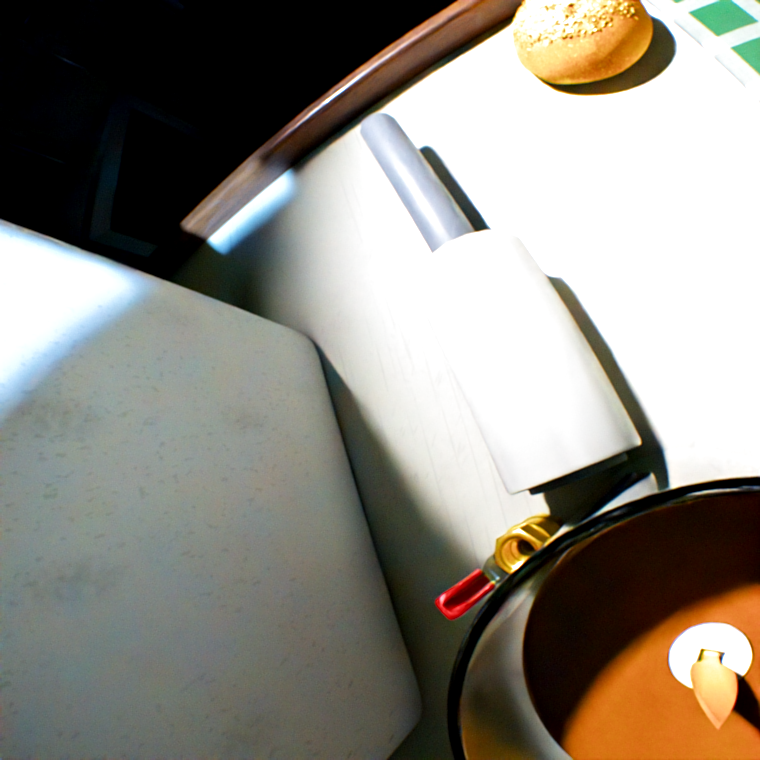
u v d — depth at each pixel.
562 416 0.130
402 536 0.213
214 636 0.124
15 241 0.119
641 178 0.162
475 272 0.152
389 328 0.232
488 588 0.141
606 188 0.171
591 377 0.135
